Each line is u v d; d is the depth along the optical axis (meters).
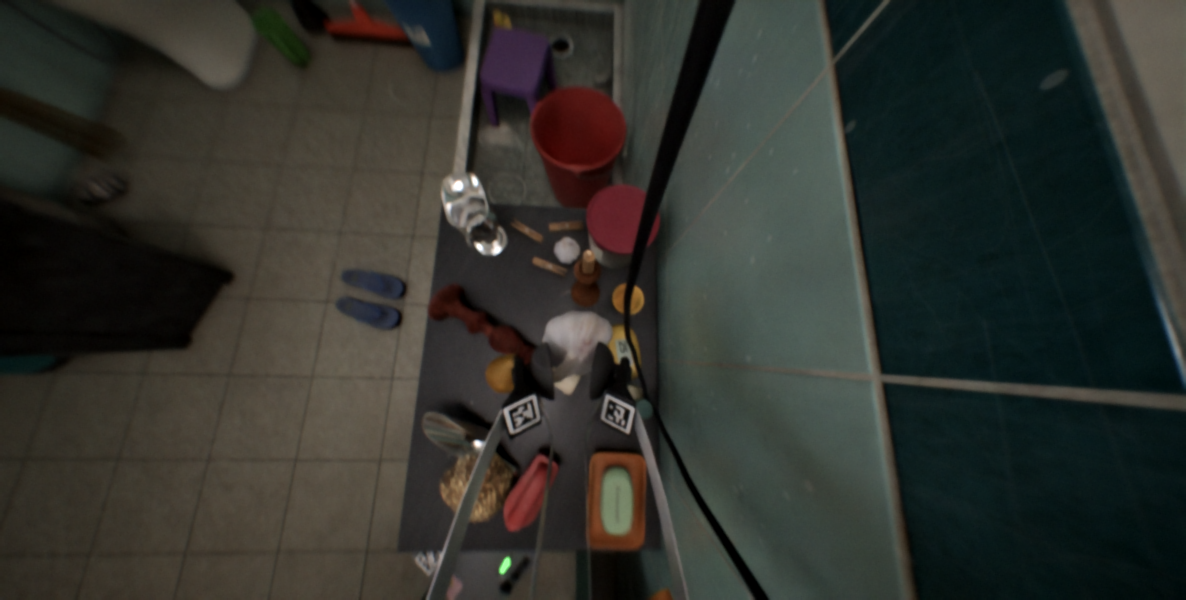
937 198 0.108
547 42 0.964
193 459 0.875
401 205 1.062
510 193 1.061
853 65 0.145
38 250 0.629
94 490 0.845
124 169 1.020
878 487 0.126
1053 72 0.082
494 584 0.731
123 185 1.001
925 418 0.110
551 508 0.433
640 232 0.123
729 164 0.266
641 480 0.437
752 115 0.232
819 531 0.156
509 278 0.492
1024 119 0.088
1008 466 0.088
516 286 0.490
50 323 0.678
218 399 0.909
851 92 0.145
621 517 0.406
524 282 0.493
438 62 1.129
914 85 0.117
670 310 0.427
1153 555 0.066
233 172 1.044
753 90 0.231
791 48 0.190
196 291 0.908
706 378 0.299
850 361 0.141
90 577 0.808
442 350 0.464
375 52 1.172
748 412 0.224
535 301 0.488
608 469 0.427
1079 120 0.078
